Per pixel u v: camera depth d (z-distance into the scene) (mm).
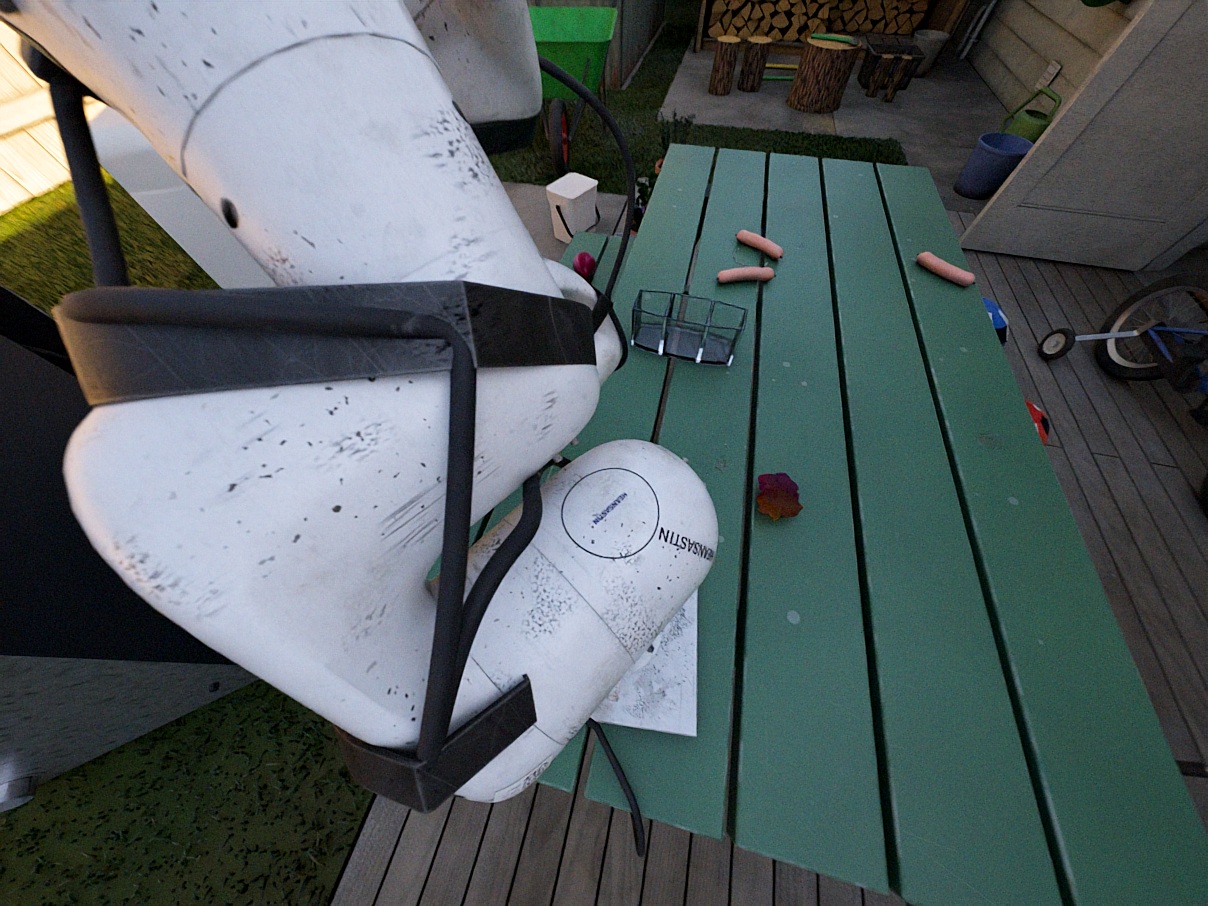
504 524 174
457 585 101
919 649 427
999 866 338
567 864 850
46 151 2381
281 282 112
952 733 387
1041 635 434
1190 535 1242
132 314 77
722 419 594
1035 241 1958
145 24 81
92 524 82
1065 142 1649
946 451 577
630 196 335
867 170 1024
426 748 105
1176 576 1170
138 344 85
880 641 431
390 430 100
